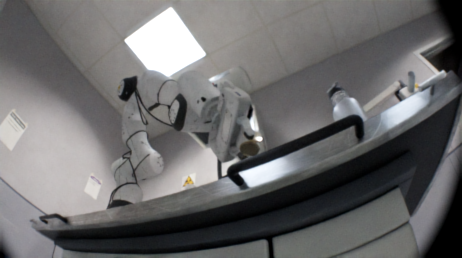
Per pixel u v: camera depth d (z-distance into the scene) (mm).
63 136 1788
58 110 1827
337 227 319
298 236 349
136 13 1876
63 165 1671
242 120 503
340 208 324
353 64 1868
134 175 835
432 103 226
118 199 737
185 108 645
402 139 277
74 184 1697
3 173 1075
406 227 232
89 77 2305
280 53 2131
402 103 267
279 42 2057
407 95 1061
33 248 1026
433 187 792
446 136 279
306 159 317
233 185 359
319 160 303
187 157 2276
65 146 1770
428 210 737
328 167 305
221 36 2039
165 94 830
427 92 242
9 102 1314
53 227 590
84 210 1666
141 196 810
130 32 1993
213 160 2053
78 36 1978
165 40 2057
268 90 2316
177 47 2105
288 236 360
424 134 272
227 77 1253
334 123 279
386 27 1813
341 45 2023
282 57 2158
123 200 735
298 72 2247
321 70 2072
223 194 356
